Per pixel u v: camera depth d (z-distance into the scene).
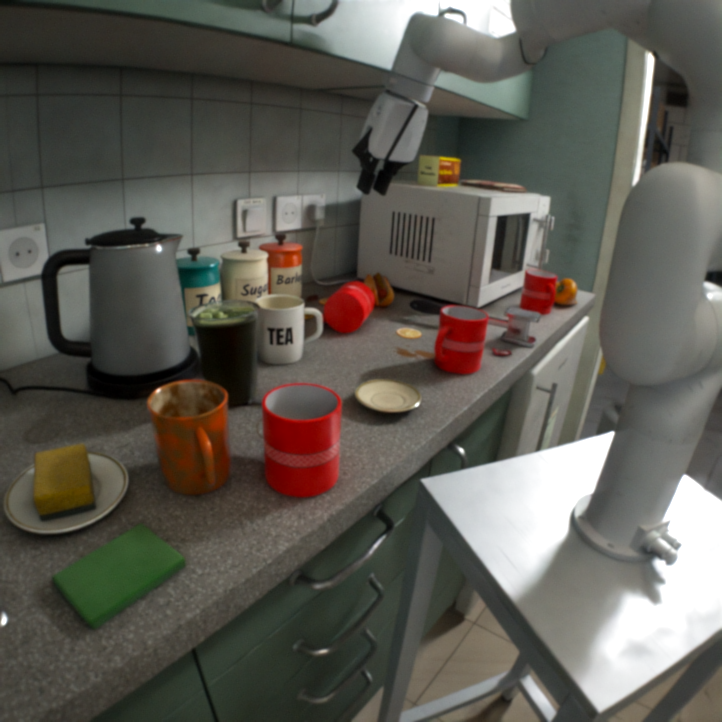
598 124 1.352
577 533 0.527
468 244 1.055
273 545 0.420
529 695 0.955
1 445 0.507
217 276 0.871
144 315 0.624
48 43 0.480
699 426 0.425
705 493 0.590
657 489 0.455
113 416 0.598
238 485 0.495
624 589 0.442
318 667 0.652
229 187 0.964
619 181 1.358
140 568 0.361
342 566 0.607
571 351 1.256
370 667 0.849
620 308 0.388
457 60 0.598
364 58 0.710
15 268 0.657
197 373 0.725
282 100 0.996
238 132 0.935
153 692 0.376
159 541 0.393
